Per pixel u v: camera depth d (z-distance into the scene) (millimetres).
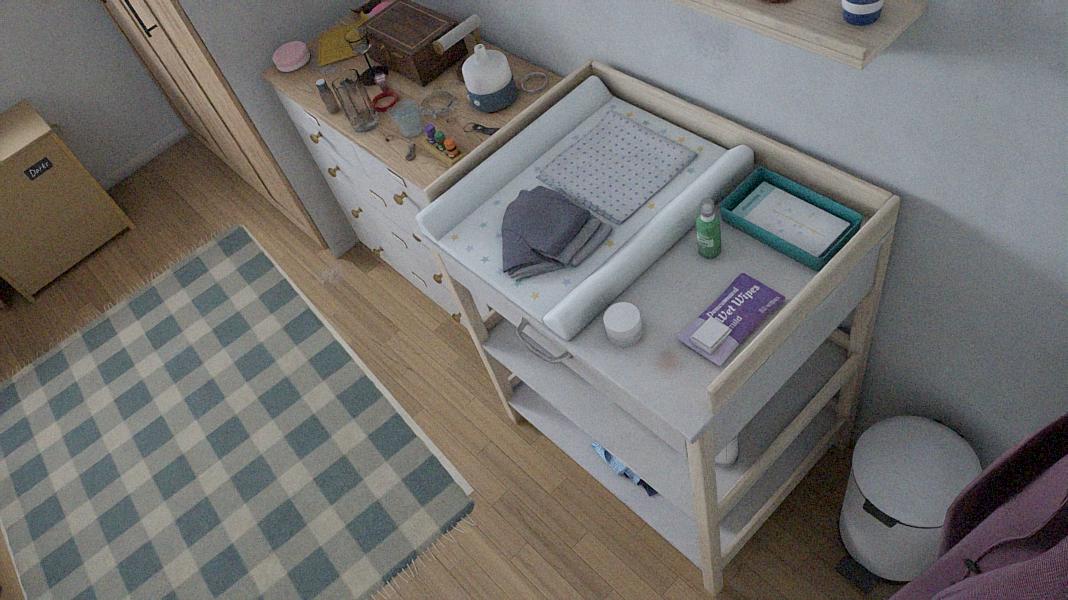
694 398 1380
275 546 2390
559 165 1769
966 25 1164
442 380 2632
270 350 2876
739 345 1424
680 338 1447
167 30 2560
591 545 2183
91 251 3415
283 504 2473
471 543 2264
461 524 2306
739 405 1430
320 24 2552
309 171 2804
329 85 2293
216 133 3206
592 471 2164
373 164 2185
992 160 1283
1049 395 1532
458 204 1744
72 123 3484
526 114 1839
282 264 3146
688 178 1669
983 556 726
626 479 2128
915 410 1903
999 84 1186
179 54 2657
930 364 1746
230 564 2386
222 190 3525
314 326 2899
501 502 2320
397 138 2072
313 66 2375
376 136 2097
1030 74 1139
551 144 1824
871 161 1484
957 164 1341
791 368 1528
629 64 1854
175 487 2602
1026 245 1342
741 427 1500
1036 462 749
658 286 1543
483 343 2133
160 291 3203
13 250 3191
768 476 2046
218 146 3374
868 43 1153
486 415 2512
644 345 1468
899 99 1343
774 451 1731
